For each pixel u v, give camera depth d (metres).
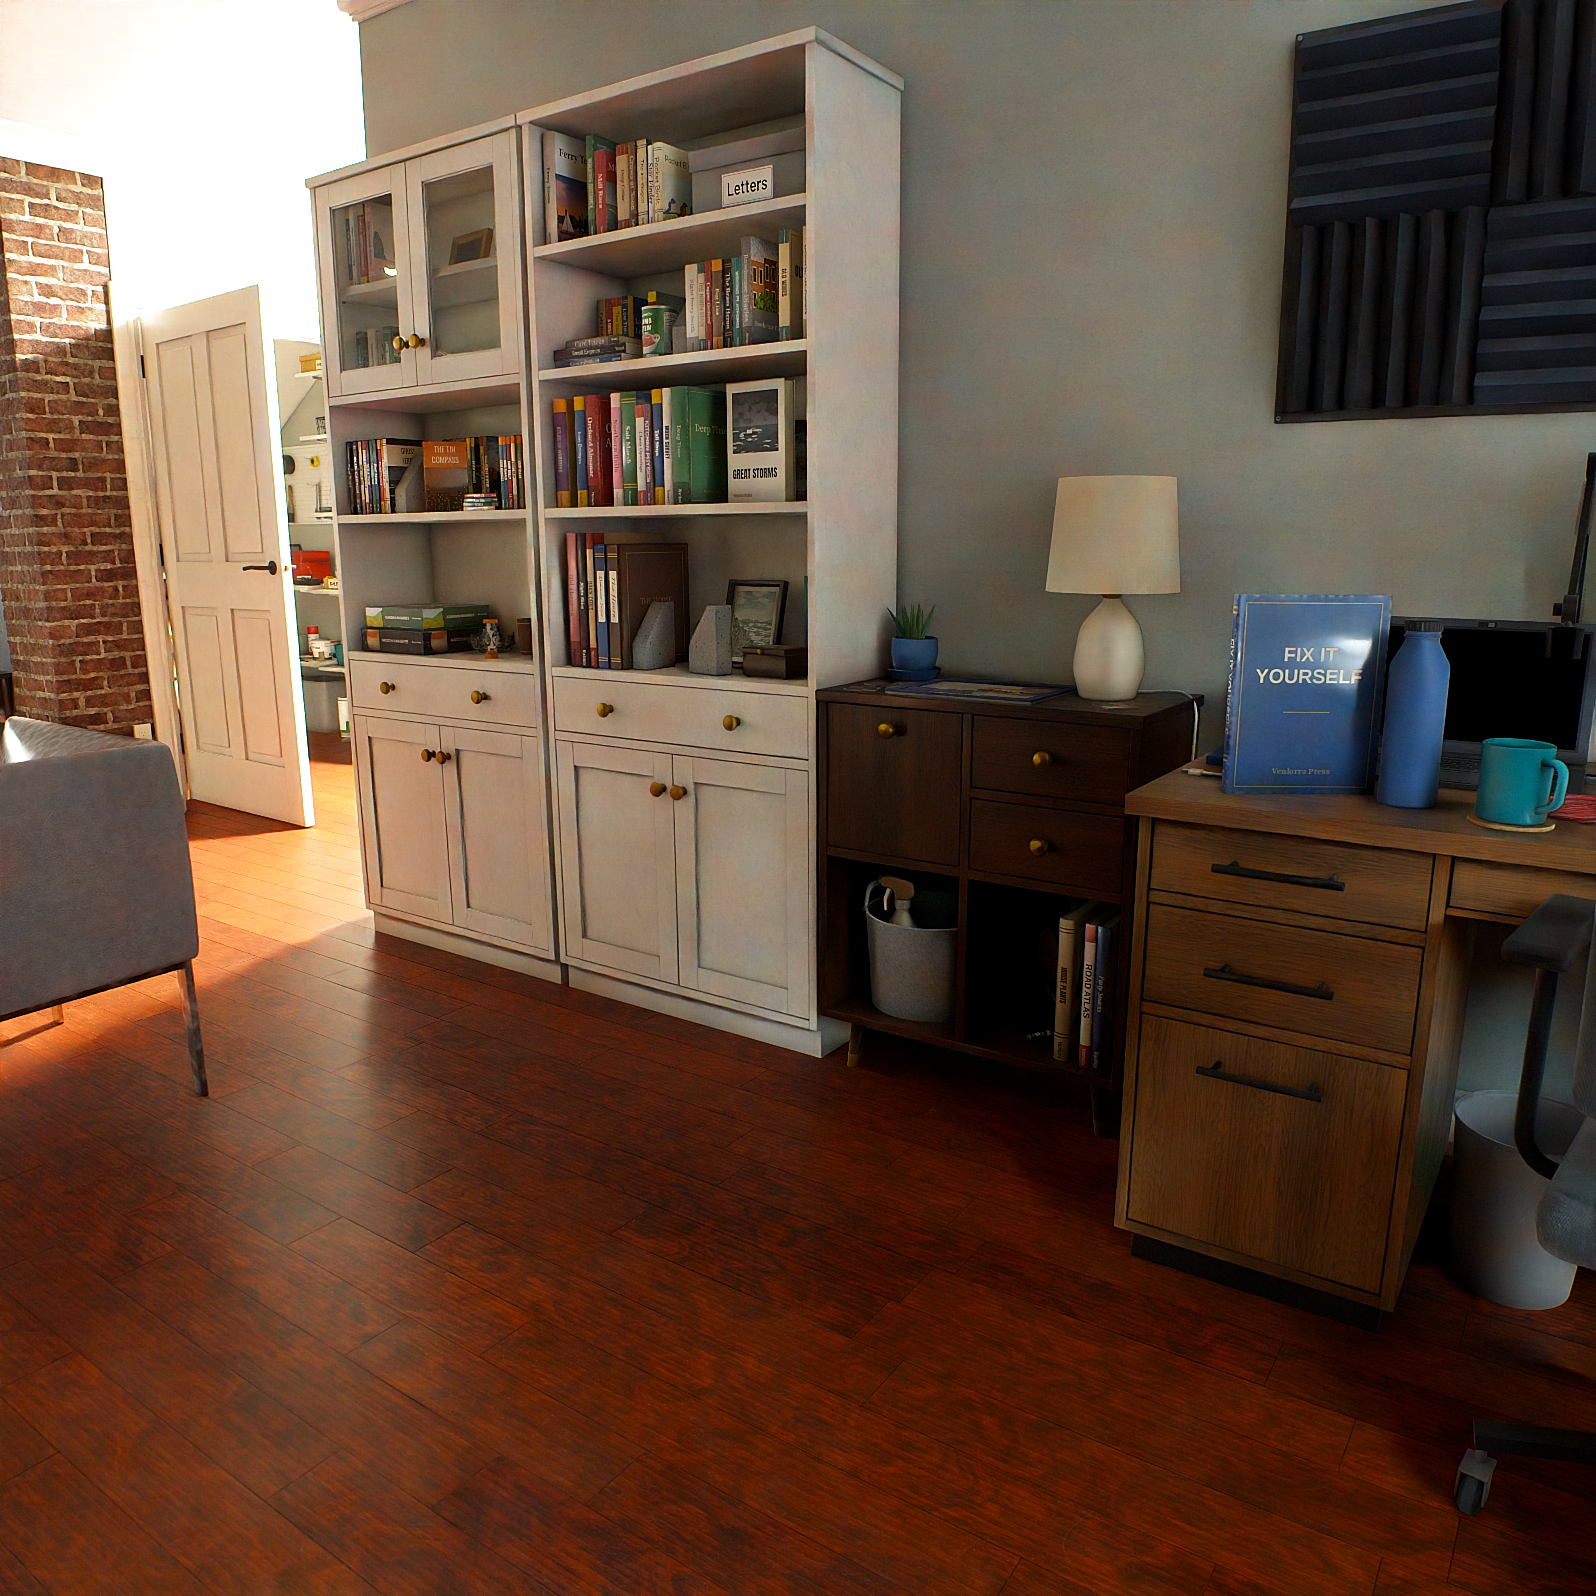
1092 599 2.372
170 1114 2.322
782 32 2.524
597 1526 1.342
